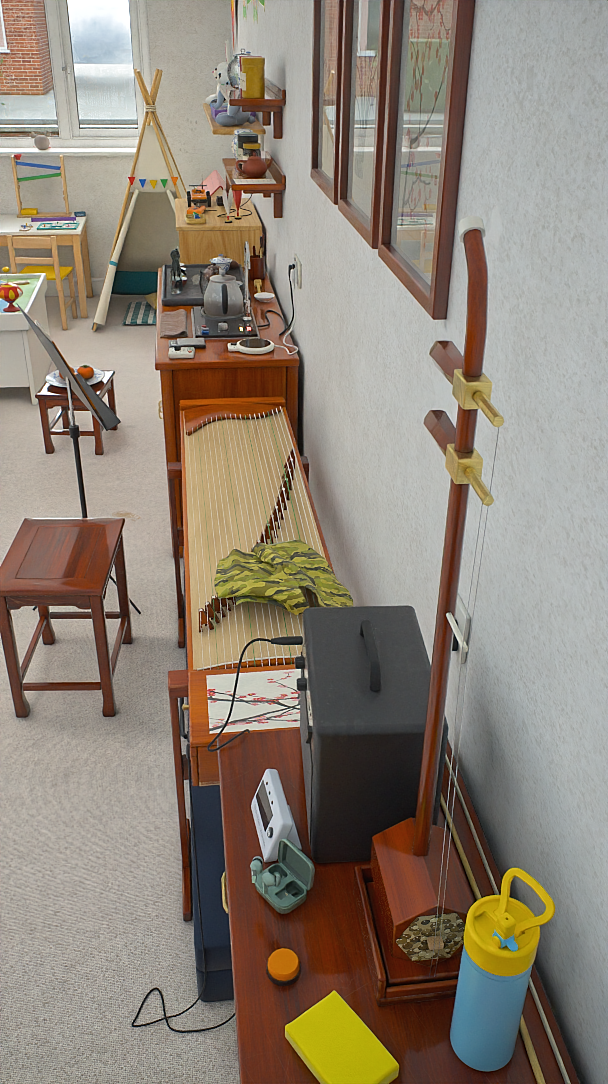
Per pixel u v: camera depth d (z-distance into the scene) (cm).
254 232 418.5
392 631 127.5
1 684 275.1
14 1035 181.0
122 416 458.2
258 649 181.0
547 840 108.9
